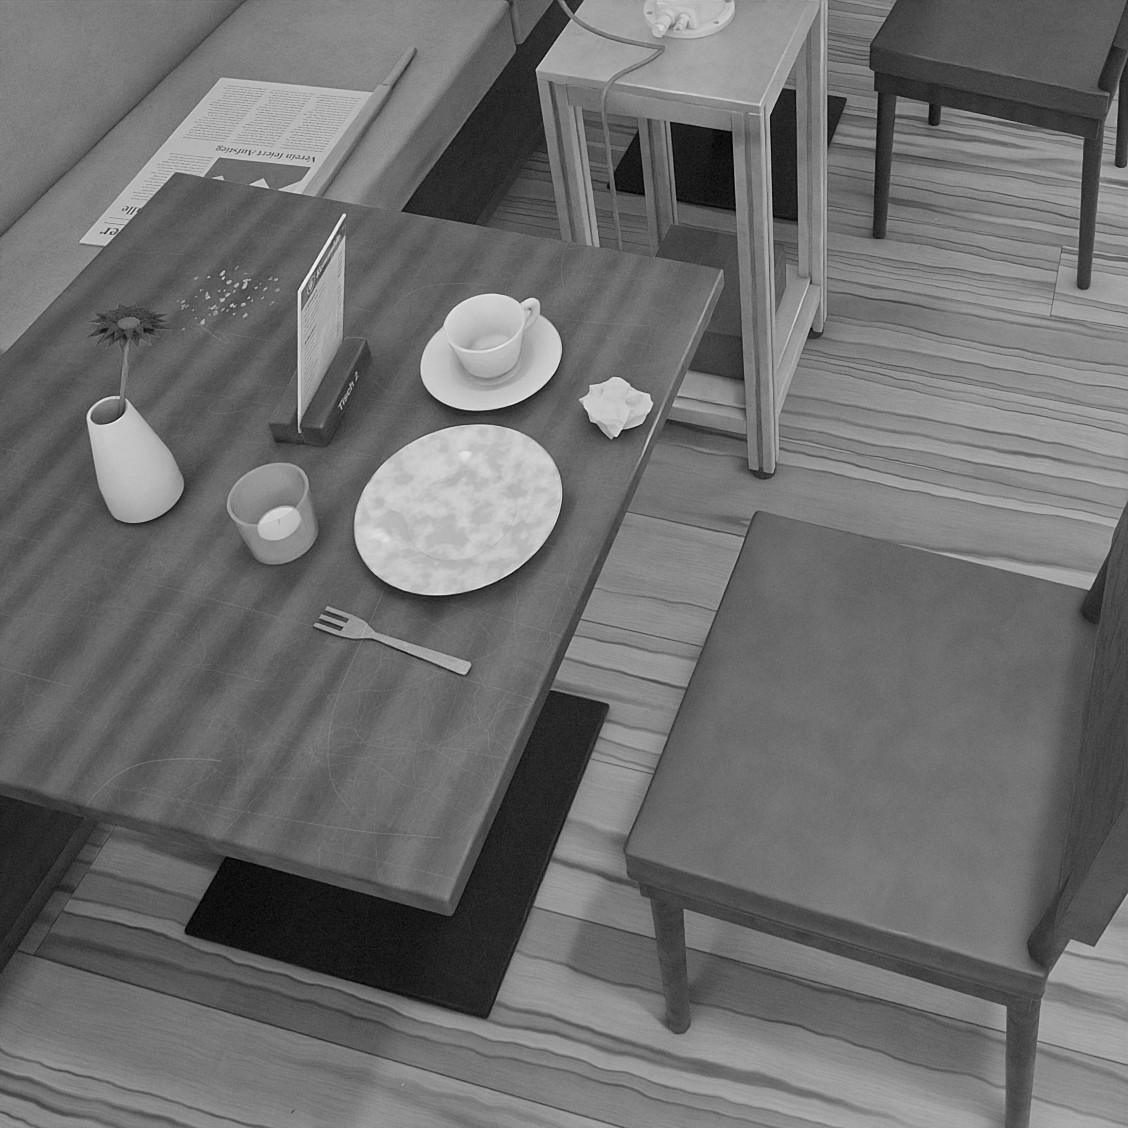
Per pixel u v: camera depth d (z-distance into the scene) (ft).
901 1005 5.535
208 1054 5.373
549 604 4.175
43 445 4.609
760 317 6.738
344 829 3.655
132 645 4.055
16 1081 5.296
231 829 3.652
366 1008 5.502
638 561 7.094
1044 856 4.528
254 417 4.710
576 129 6.392
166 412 4.722
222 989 5.548
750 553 5.399
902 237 8.985
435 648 4.059
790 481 7.490
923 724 4.870
